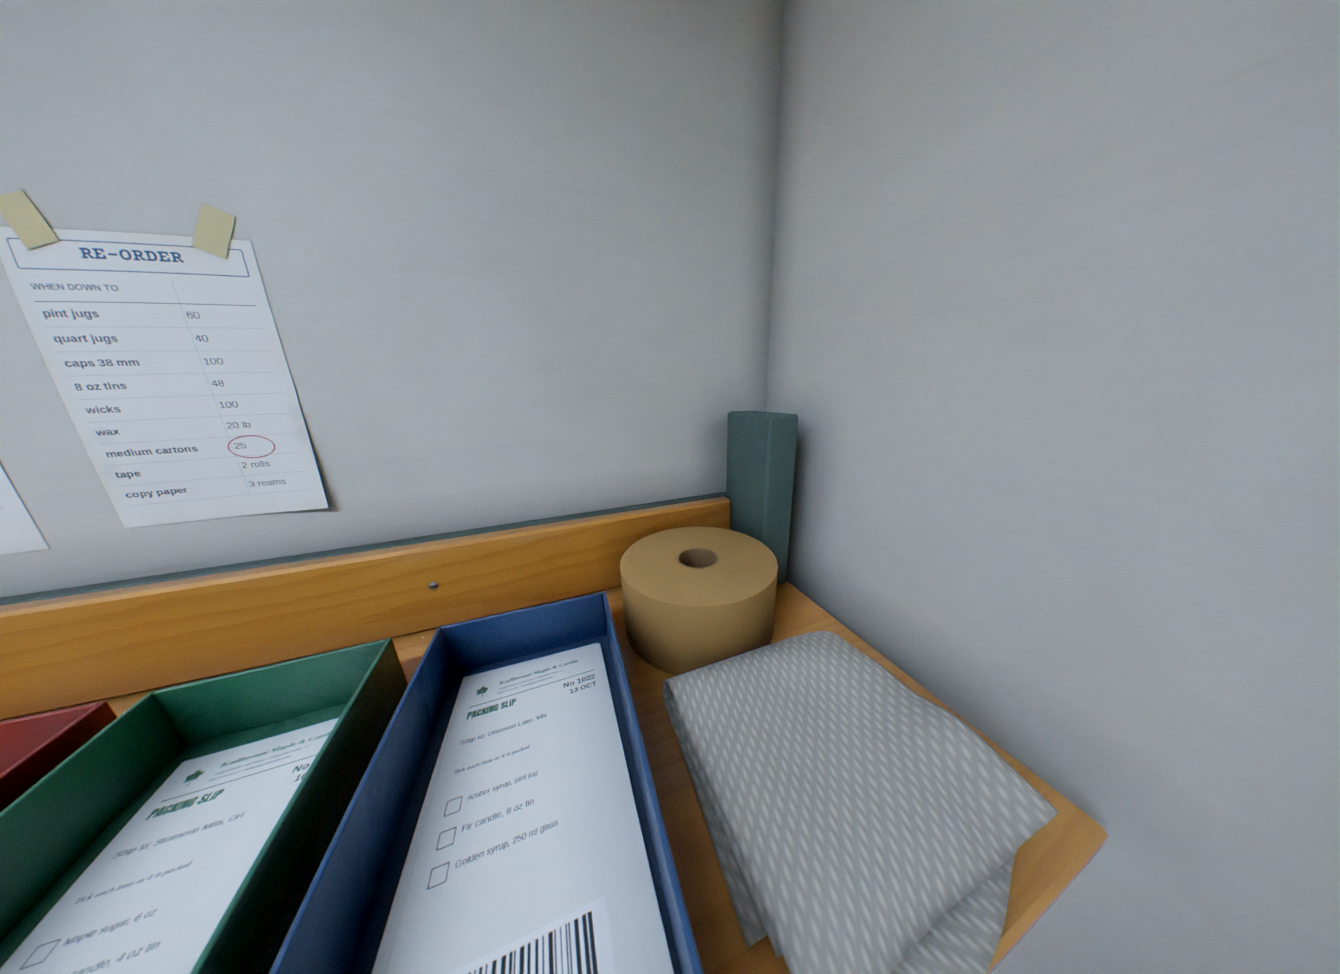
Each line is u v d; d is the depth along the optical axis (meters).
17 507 0.222
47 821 0.143
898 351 0.268
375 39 0.232
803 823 0.160
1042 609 0.203
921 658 0.282
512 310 0.311
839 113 0.287
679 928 0.114
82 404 0.223
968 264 0.216
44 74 0.181
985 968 0.122
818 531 0.381
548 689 0.247
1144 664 0.166
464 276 0.291
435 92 0.252
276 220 0.239
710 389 0.407
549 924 0.134
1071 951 0.203
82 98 0.190
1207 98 0.128
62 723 0.182
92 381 0.222
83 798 0.157
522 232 0.298
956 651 0.254
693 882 0.151
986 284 0.209
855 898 0.134
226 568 0.271
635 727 0.176
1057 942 0.210
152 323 0.227
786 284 0.378
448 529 0.339
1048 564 0.198
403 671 0.275
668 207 0.337
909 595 0.286
